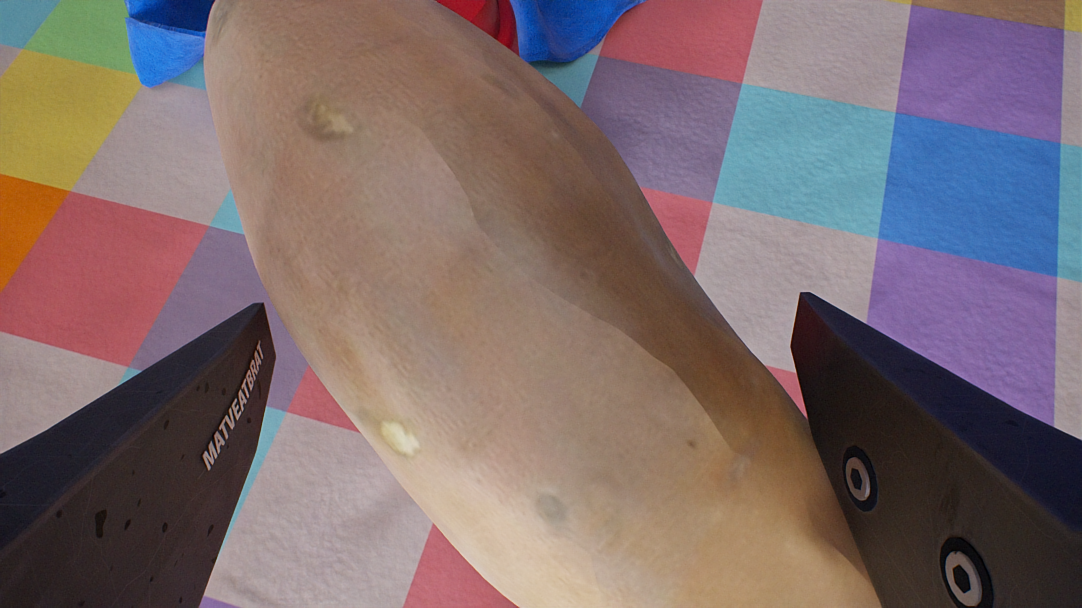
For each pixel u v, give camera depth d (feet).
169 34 1.295
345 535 1.048
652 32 1.426
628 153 1.309
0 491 0.264
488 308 0.343
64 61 1.446
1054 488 0.258
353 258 0.349
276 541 1.048
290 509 1.066
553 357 0.343
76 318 1.208
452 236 0.340
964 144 1.291
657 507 0.346
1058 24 1.396
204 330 1.191
